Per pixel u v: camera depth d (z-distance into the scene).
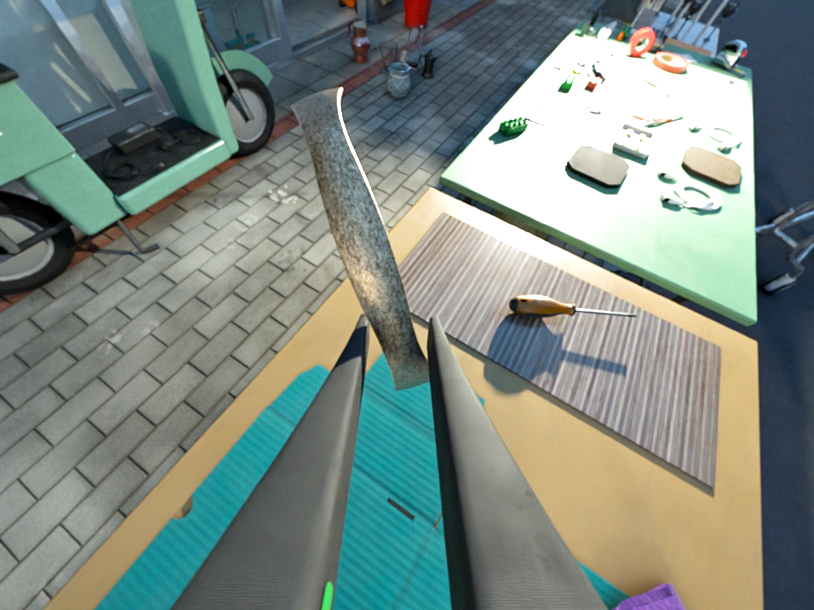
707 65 1.038
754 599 0.314
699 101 0.891
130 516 0.308
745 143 0.790
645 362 0.440
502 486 0.071
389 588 0.294
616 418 0.395
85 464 0.940
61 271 1.242
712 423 0.402
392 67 2.084
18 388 1.032
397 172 1.774
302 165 1.739
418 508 0.328
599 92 0.870
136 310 1.210
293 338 0.418
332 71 2.321
